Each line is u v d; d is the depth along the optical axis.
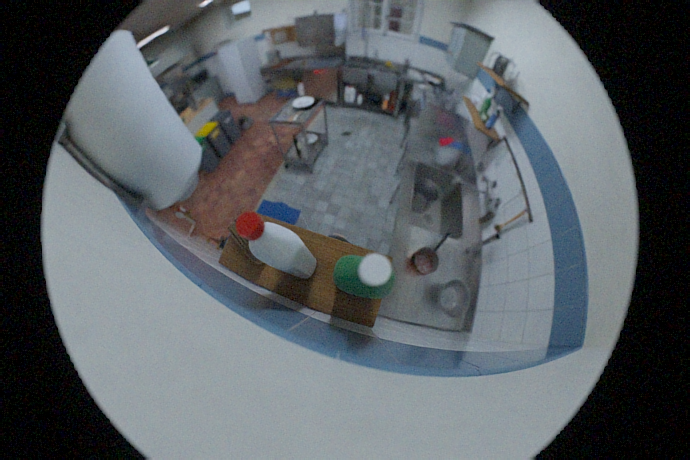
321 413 0.060
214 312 0.137
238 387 0.057
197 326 0.093
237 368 0.074
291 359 0.120
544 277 0.358
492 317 0.601
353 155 2.436
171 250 0.244
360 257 0.247
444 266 0.953
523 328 0.375
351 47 2.110
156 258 0.160
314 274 0.432
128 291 0.057
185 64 2.065
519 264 0.537
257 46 2.206
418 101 1.617
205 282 0.194
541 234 0.426
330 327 0.280
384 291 0.225
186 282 0.165
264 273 0.432
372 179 2.263
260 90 3.154
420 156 1.294
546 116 0.326
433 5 0.857
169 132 0.423
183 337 0.068
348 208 2.099
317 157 2.431
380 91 2.785
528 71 0.324
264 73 2.646
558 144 0.293
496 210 0.817
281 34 1.831
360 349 0.196
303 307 0.393
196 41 1.675
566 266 0.251
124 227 0.146
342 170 2.326
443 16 0.976
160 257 0.176
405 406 0.077
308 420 0.051
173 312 0.086
